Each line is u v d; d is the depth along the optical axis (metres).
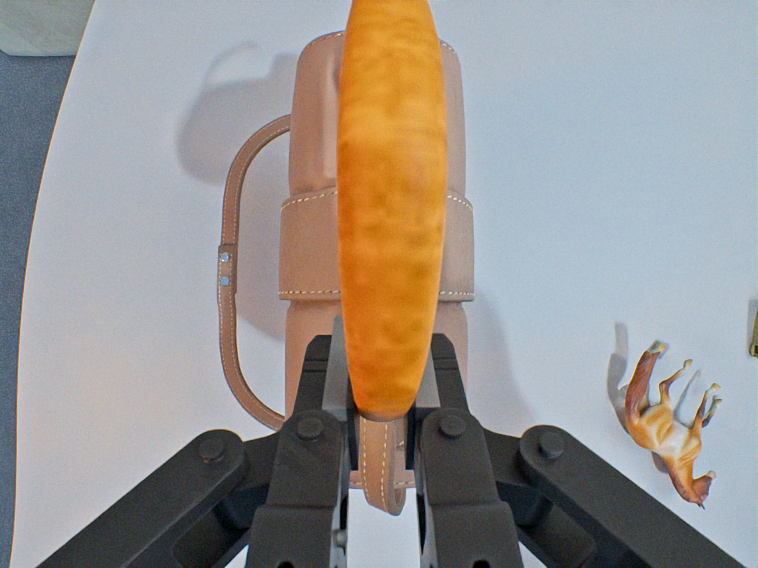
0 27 1.181
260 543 0.053
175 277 0.463
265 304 0.466
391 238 0.055
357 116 0.054
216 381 0.462
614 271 0.479
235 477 0.071
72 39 1.246
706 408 0.481
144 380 0.459
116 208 0.462
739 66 0.495
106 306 0.460
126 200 0.463
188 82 0.468
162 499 0.063
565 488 0.065
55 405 0.454
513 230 0.476
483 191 0.476
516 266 0.476
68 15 1.103
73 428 0.454
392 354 0.064
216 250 0.465
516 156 0.478
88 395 0.456
